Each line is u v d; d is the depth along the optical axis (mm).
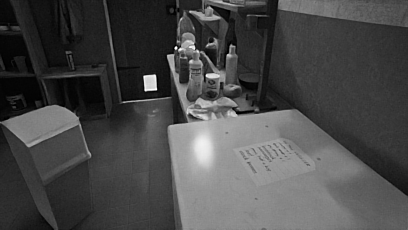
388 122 650
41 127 1212
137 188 1716
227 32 1916
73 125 1254
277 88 1212
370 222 462
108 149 2124
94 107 2778
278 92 1206
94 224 1450
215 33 2173
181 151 652
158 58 2877
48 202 1243
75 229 1420
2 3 2256
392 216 476
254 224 452
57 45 2514
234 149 662
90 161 1974
